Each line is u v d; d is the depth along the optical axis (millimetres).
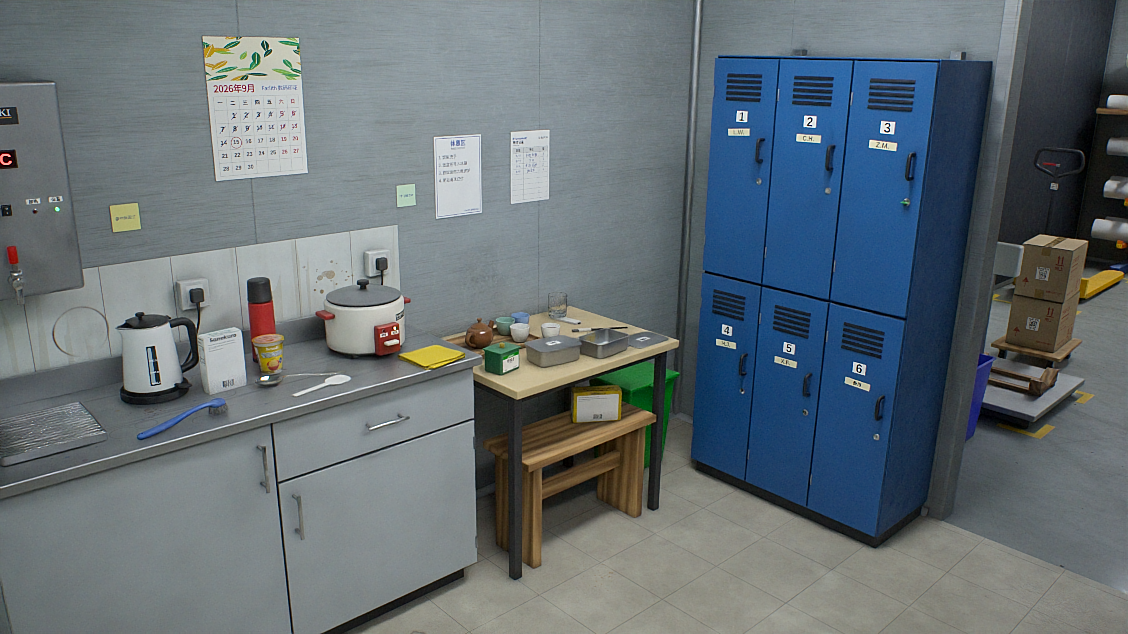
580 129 3522
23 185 2001
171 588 2211
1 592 1943
